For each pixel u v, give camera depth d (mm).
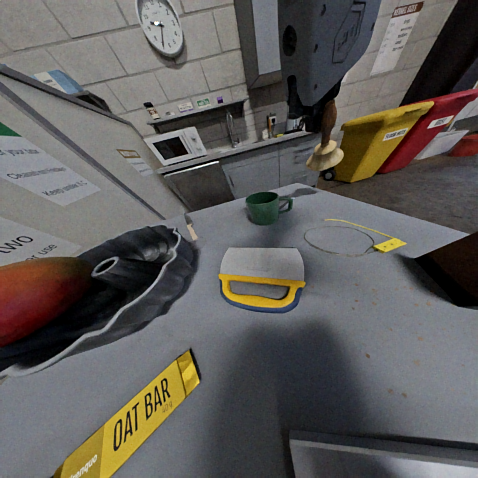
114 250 278
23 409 137
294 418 99
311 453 82
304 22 107
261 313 162
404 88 1458
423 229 211
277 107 1307
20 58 803
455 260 133
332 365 116
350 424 92
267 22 778
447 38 1205
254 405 107
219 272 230
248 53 929
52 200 352
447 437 82
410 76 1383
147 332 173
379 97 1466
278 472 84
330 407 99
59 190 379
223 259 245
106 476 90
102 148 641
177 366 130
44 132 419
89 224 411
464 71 1205
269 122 1226
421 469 72
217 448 96
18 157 329
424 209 1034
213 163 1079
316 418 97
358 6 111
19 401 143
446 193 1133
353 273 178
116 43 842
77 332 176
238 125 1343
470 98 1112
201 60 975
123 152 802
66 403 133
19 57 800
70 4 722
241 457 91
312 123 213
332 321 141
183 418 110
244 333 149
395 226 229
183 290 215
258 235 292
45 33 765
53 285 139
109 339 134
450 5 1067
